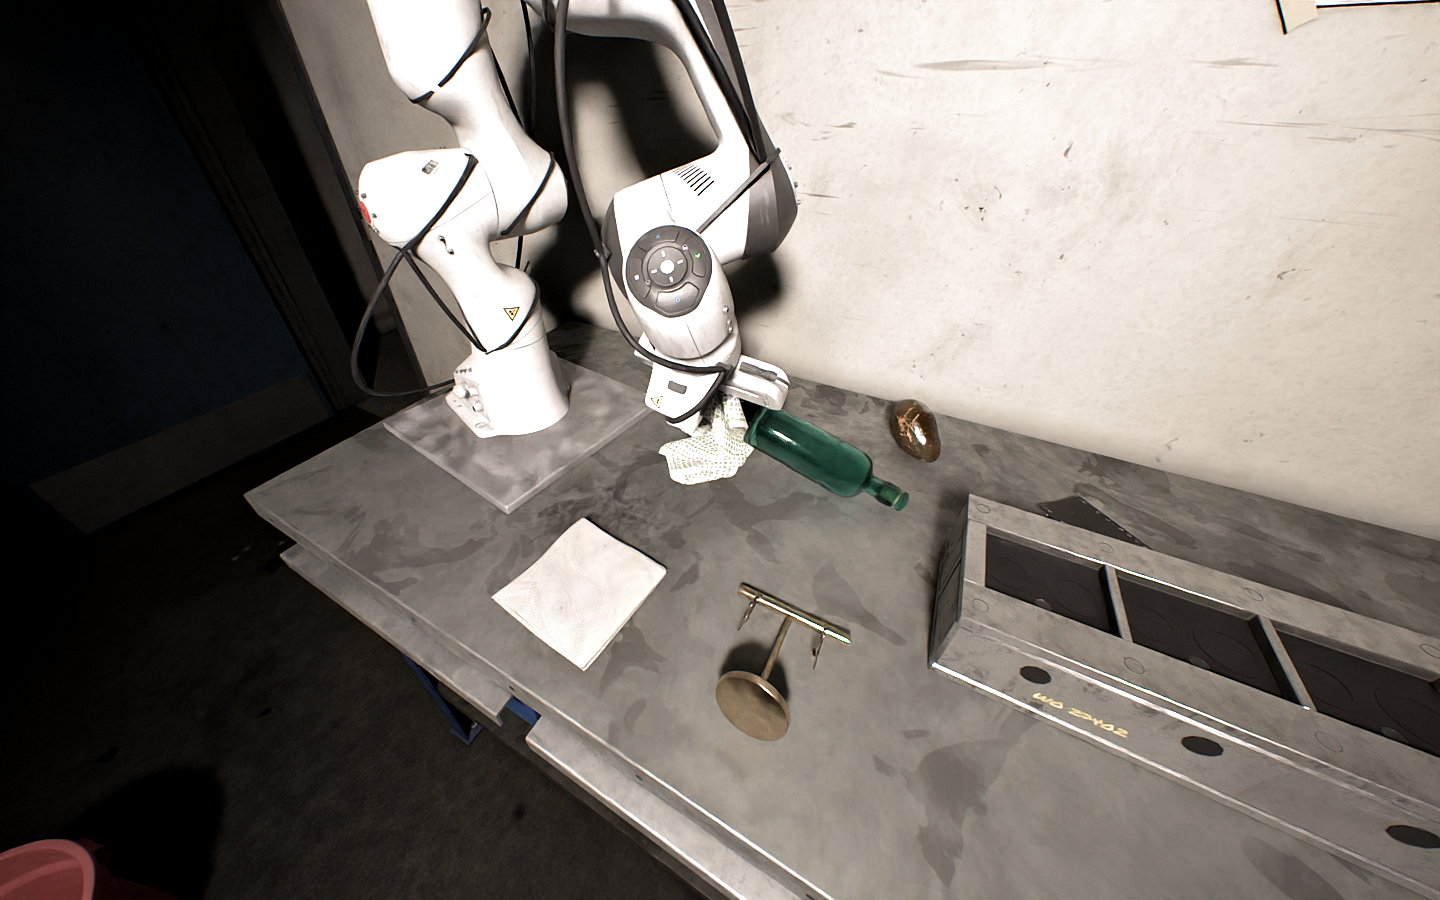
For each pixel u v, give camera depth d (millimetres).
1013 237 643
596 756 432
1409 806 297
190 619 1424
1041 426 752
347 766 1117
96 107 1424
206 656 1331
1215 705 337
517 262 722
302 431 2187
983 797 369
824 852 342
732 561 553
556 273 1095
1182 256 572
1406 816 301
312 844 1001
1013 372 731
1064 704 390
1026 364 716
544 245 1068
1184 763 362
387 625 537
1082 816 359
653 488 654
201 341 1787
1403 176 466
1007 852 342
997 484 664
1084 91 540
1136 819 358
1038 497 643
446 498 636
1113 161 558
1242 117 495
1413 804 295
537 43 828
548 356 723
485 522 601
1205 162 524
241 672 1295
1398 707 348
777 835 349
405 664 1316
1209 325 593
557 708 420
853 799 367
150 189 1565
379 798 1066
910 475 679
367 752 1140
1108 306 632
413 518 606
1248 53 473
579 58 806
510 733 939
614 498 638
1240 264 552
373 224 517
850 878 330
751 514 615
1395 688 358
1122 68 518
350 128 1180
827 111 671
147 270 1612
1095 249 608
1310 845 346
